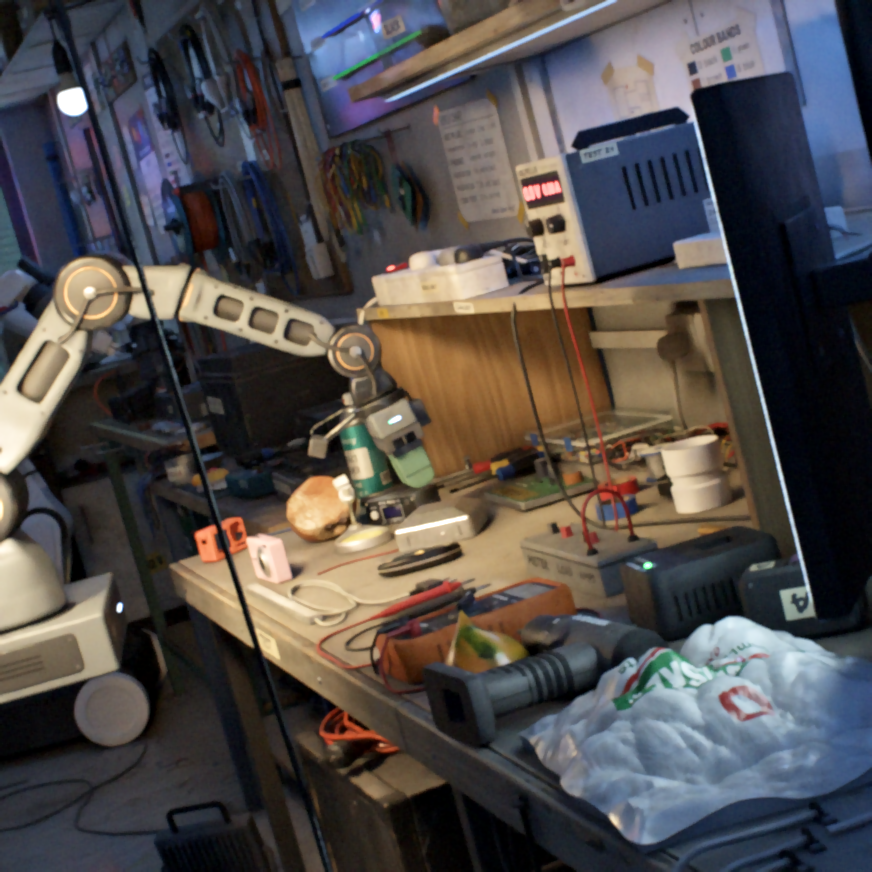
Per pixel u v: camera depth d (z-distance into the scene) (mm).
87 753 4905
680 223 2027
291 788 4131
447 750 1509
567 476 2431
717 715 1240
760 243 1162
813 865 1064
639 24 2462
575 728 1313
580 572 1870
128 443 4543
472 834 1657
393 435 2309
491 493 2525
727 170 1154
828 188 2142
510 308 2178
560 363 2899
